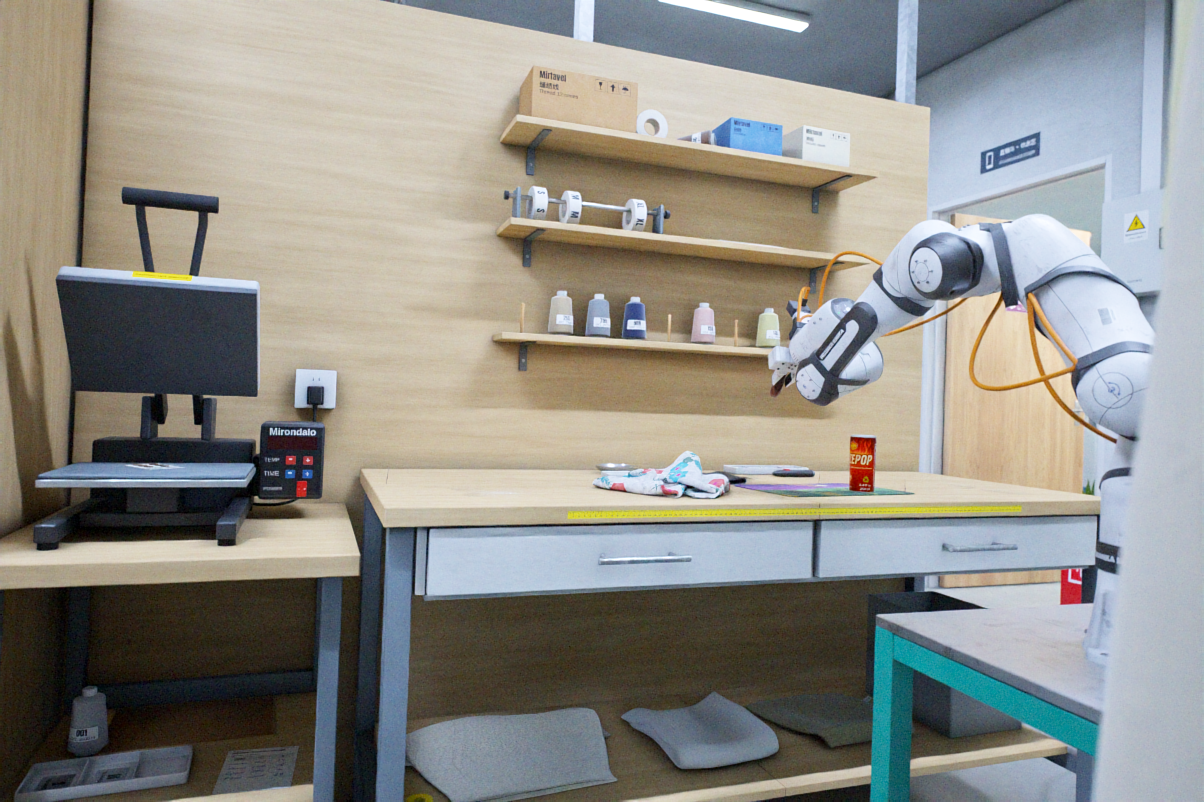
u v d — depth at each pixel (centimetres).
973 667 97.8
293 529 145.7
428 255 189.7
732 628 216.8
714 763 161.8
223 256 174.9
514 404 196.6
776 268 221.7
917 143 238.0
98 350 136.5
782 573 147.5
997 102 402.8
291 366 179.5
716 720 181.8
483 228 194.2
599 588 137.5
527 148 197.5
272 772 136.0
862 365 153.9
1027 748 178.7
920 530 158.1
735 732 174.2
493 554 129.4
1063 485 469.0
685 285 212.3
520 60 197.4
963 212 678.2
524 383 197.5
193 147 172.9
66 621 164.8
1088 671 93.5
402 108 187.8
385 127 186.5
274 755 142.3
